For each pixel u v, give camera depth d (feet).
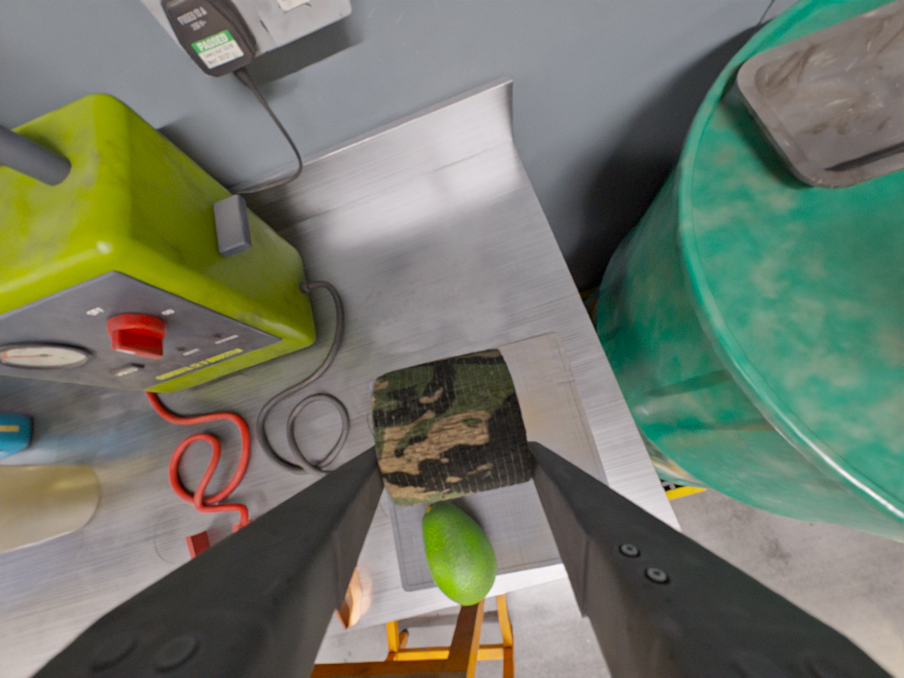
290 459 1.474
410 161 1.590
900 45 1.021
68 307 0.852
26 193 0.806
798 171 0.910
